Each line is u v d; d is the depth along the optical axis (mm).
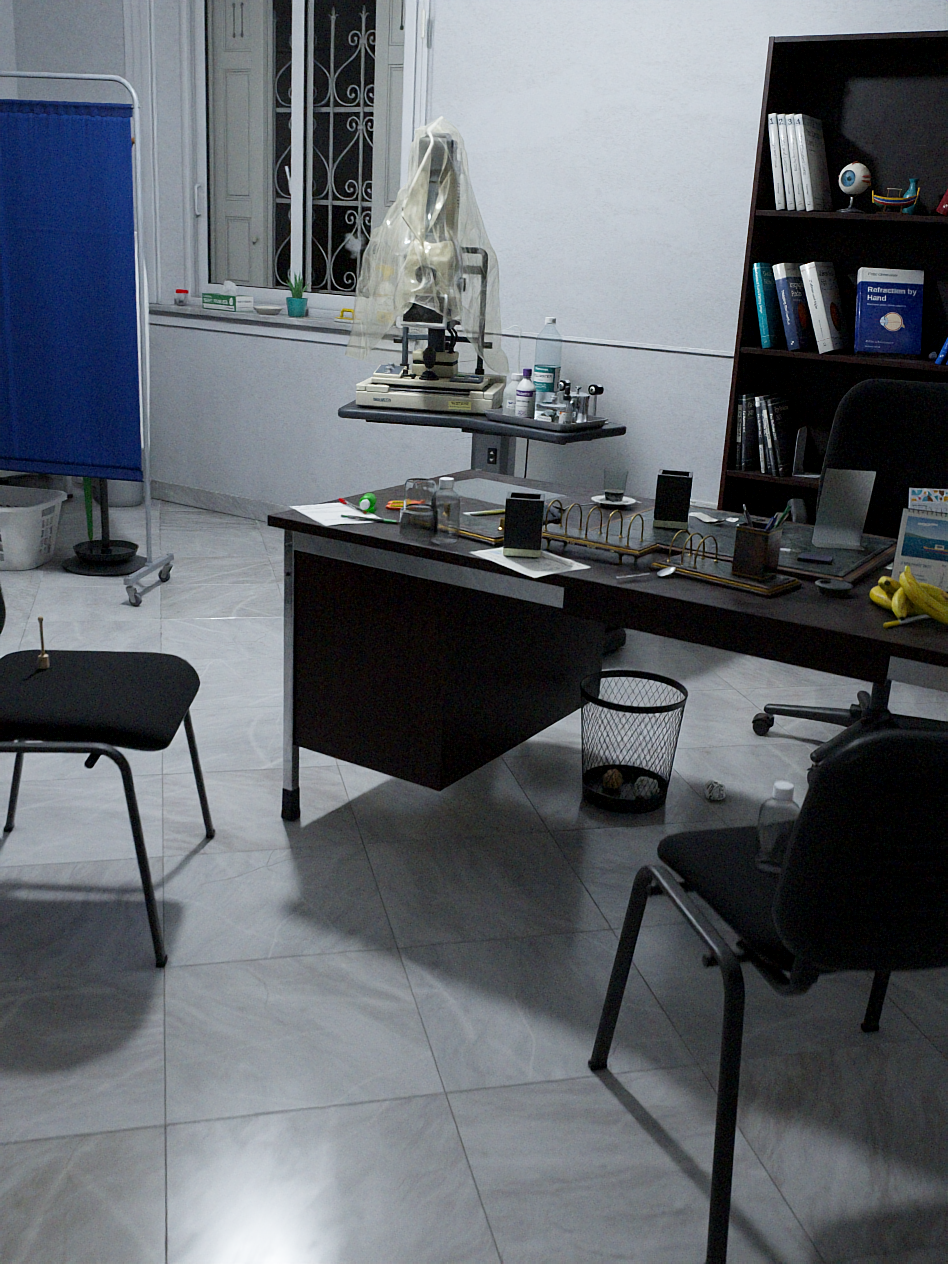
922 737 1489
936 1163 1995
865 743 1494
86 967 2395
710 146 4526
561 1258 1770
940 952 1641
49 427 4687
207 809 2900
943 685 2114
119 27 5874
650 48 4561
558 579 2441
